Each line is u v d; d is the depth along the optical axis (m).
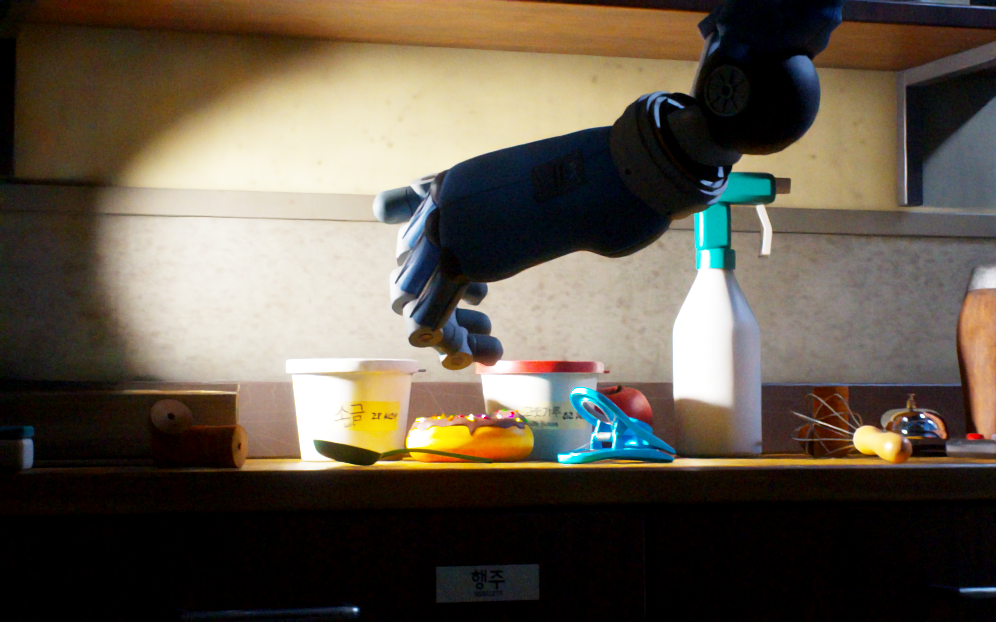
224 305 1.868
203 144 1.874
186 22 1.823
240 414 1.834
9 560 1.411
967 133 2.124
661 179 1.373
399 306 1.519
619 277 1.991
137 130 1.856
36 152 1.827
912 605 1.624
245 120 1.887
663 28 1.857
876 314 2.075
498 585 1.518
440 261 1.443
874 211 2.077
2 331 1.806
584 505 1.545
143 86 1.860
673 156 1.377
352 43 1.924
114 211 1.838
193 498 1.451
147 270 1.848
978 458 1.821
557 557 1.535
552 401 1.754
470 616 1.511
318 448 1.557
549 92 1.983
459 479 1.513
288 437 1.847
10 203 1.810
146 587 1.439
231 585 1.457
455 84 1.953
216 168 1.876
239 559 1.460
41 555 1.418
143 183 1.855
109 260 1.838
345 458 1.553
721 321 1.853
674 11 1.780
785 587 1.591
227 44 1.887
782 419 2.000
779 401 2.001
